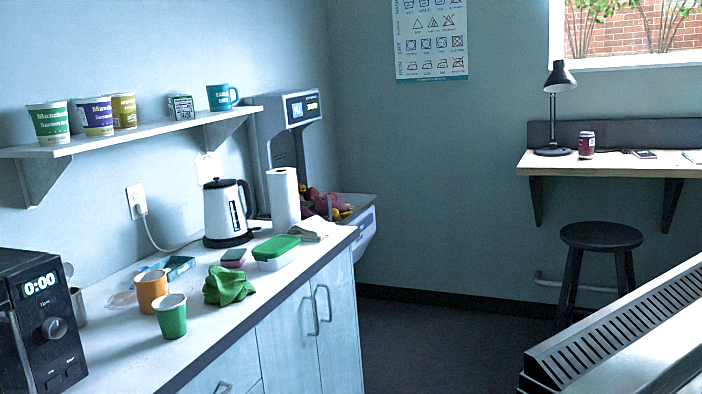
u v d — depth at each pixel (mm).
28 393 991
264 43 2450
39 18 1459
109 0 1666
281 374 1557
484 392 2380
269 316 1487
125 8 1723
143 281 1437
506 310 3027
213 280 1417
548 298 2911
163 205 1905
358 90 3040
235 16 2248
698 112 2393
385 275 3299
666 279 1159
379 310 3217
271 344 1502
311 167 2900
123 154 1735
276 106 2246
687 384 917
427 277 3182
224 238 1855
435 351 2733
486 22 2658
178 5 1940
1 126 1375
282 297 1491
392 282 3292
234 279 1453
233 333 1289
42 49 1470
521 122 2719
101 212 1664
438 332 2913
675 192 2216
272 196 1926
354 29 2951
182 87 1973
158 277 1449
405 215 3131
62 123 1347
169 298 1290
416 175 3034
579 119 2603
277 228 1955
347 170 3209
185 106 1710
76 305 1339
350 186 3231
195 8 2023
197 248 1879
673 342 989
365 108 3052
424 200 3056
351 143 3149
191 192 2036
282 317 1551
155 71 1849
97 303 1494
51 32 1492
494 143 2804
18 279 967
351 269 1992
